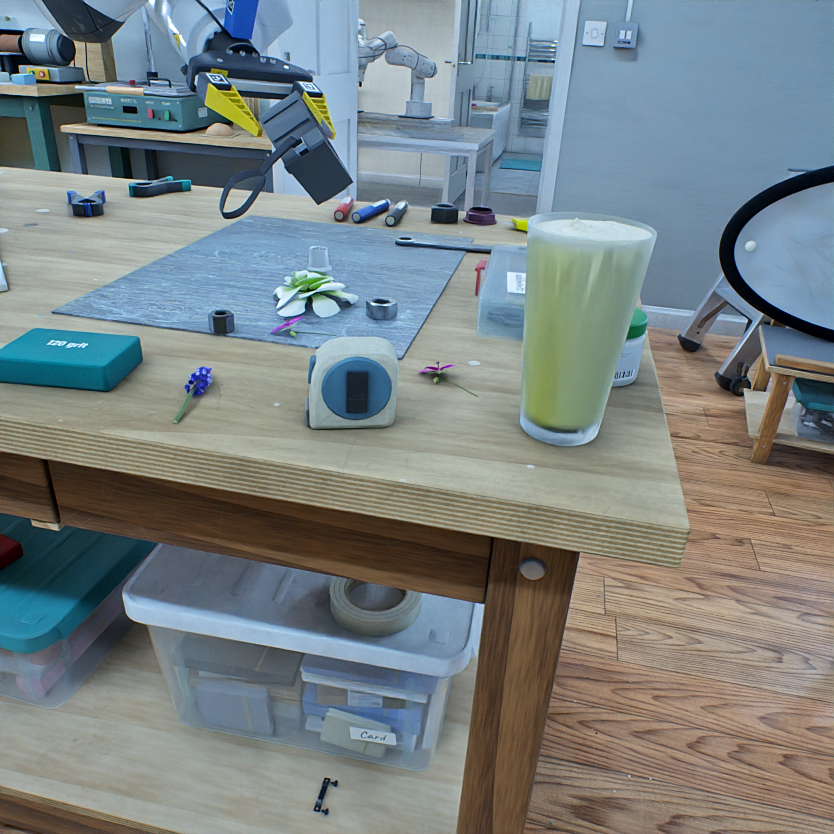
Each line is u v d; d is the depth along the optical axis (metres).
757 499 2.045
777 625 1.591
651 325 3.302
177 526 0.637
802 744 1.316
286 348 0.682
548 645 0.591
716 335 3.245
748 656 1.504
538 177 6.998
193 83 0.701
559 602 0.568
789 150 2.876
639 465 0.521
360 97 5.994
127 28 3.222
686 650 1.510
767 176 2.935
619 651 1.497
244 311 0.760
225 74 0.713
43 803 0.908
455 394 0.611
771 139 2.872
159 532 0.646
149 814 0.886
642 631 1.553
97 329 0.700
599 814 1.174
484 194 4.177
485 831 0.720
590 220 0.527
